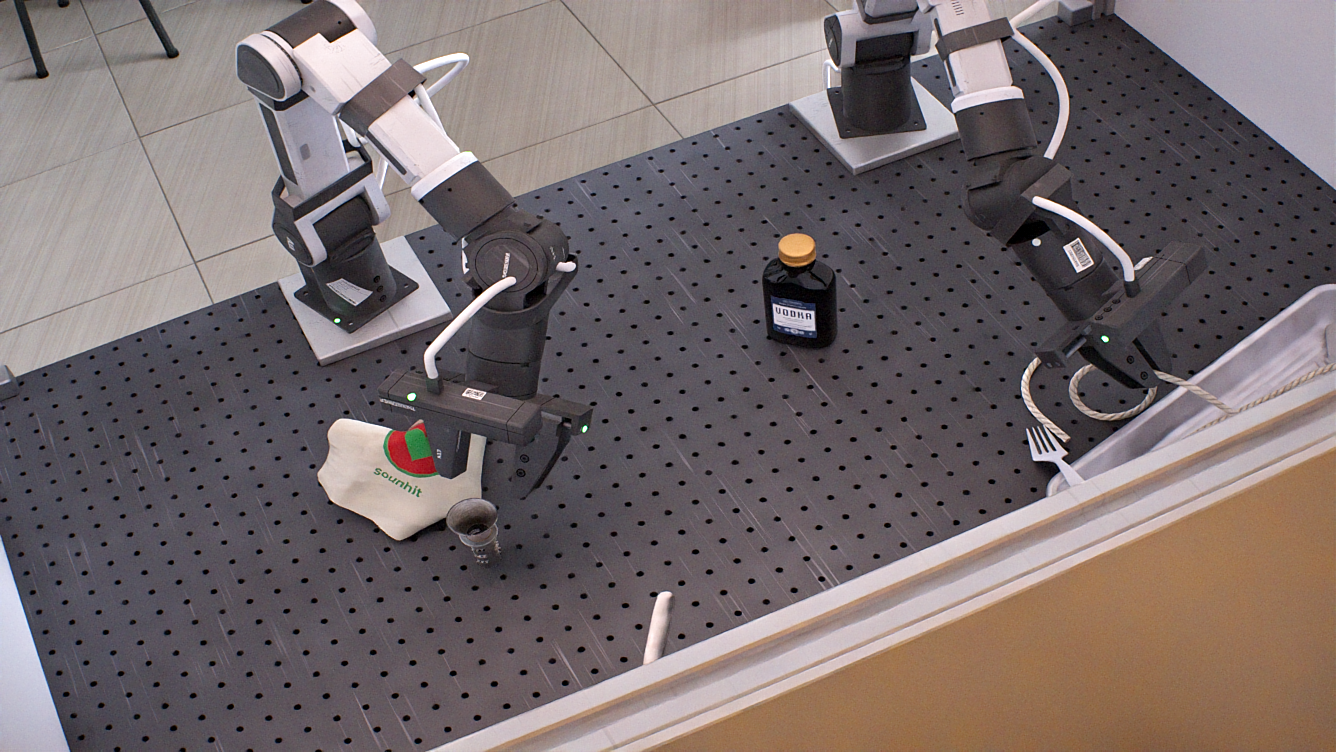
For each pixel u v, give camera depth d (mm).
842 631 595
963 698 662
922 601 601
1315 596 770
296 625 1372
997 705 687
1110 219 1612
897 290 1572
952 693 652
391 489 1413
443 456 1342
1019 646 643
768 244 1629
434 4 3428
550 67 3240
